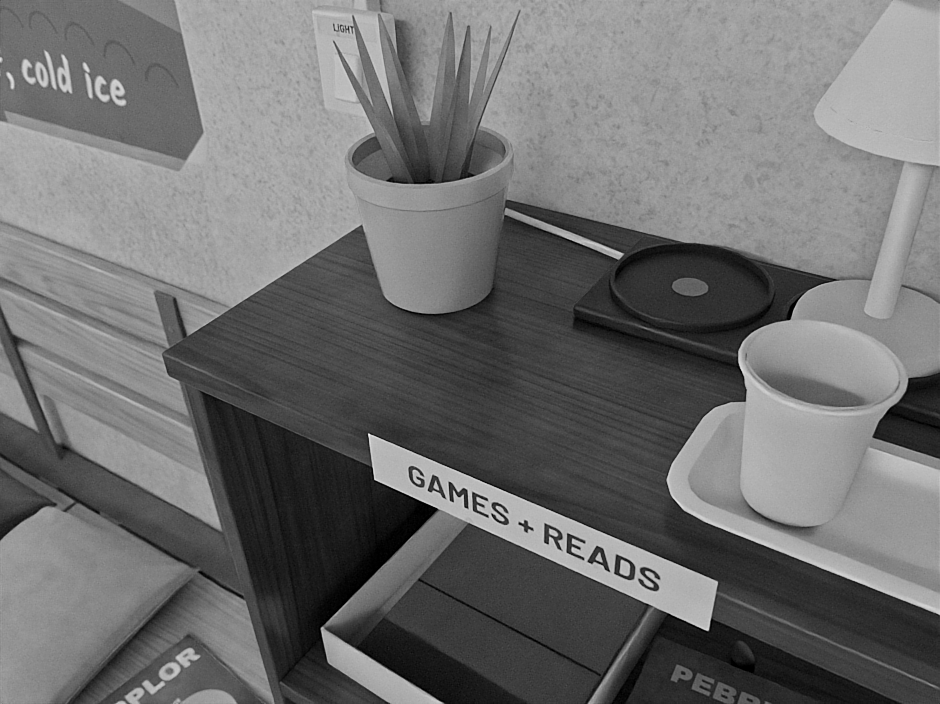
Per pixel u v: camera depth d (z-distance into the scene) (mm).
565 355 553
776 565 410
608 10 612
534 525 447
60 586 1216
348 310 606
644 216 680
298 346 573
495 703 744
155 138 974
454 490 470
